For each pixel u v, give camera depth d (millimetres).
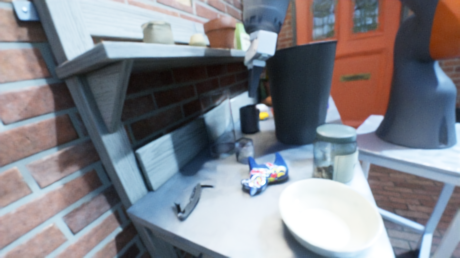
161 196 411
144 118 492
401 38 509
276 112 553
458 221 410
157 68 498
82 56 240
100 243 388
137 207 386
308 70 418
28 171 279
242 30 751
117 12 384
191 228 308
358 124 2230
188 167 525
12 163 261
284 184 379
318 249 201
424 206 1096
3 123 250
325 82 440
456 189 1149
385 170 1523
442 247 454
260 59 383
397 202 1181
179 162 514
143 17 447
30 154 281
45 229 298
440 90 460
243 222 303
